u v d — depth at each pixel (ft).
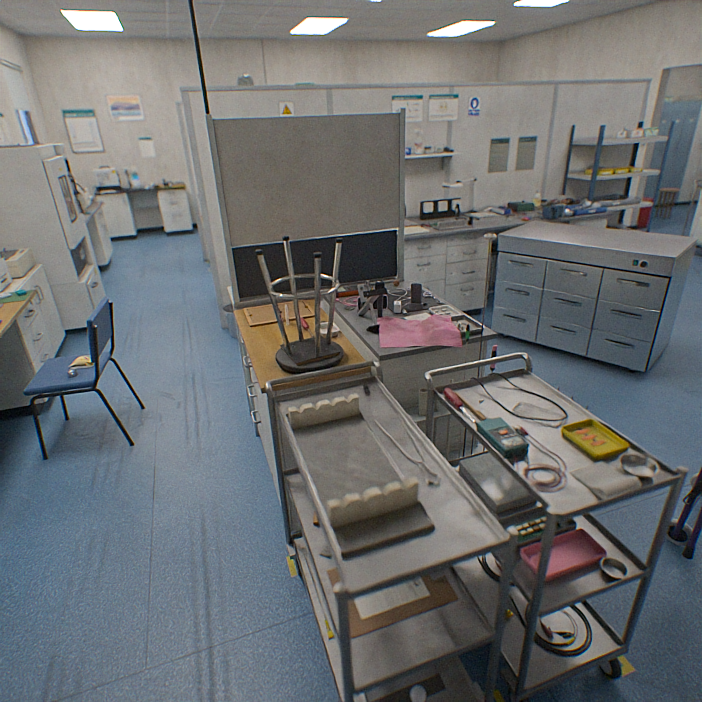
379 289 6.883
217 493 8.231
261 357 6.611
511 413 5.155
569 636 5.288
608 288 10.933
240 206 7.771
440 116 14.397
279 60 27.409
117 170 26.934
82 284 14.191
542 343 12.507
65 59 24.285
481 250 14.031
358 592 3.305
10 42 21.441
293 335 7.254
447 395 5.413
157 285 19.121
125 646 5.871
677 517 7.409
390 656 4.053
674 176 29.491
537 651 5.153
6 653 5.851
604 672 5.365
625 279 10.623
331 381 6.183
